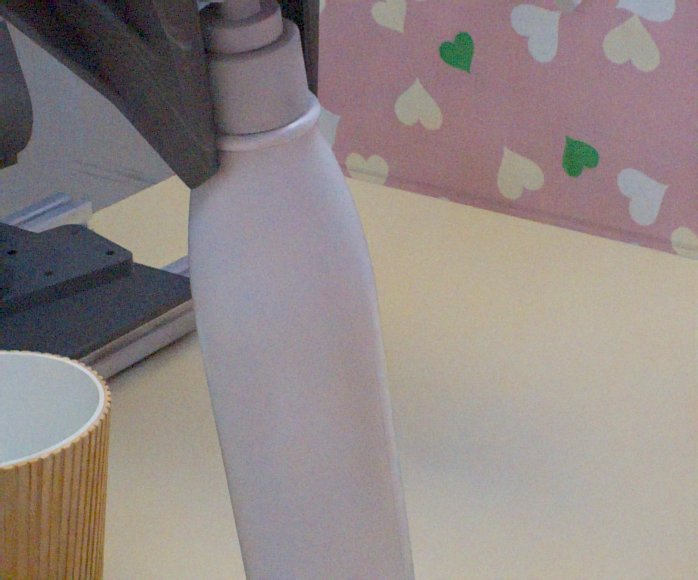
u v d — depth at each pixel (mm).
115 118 2434
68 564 722
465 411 937
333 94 1225
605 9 1071
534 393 951
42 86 2503
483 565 808
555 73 1109
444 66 1159
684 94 1059
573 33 1091
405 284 1081
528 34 1111
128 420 944
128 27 425
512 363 983
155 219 1190
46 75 2489
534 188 1150
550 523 837
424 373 977
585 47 1089
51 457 692
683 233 1094
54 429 773
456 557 815
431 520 843
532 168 1146
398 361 991
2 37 923
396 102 1194
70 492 707
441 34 1152
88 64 441
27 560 708
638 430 911
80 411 759
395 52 1180
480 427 921
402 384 966
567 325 1022
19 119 930
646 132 1085
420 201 1198
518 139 1144
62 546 715
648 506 846
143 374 990
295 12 450
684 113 1064
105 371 982
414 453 900
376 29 1182
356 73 1206
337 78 1218
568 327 1019
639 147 1091
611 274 1081
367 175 1233
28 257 1025
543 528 833
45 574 717
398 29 1171
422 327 1028
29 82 2517
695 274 1076
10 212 2647
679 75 1057
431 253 1121
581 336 1008
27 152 2574
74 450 699
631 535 824
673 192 1088
